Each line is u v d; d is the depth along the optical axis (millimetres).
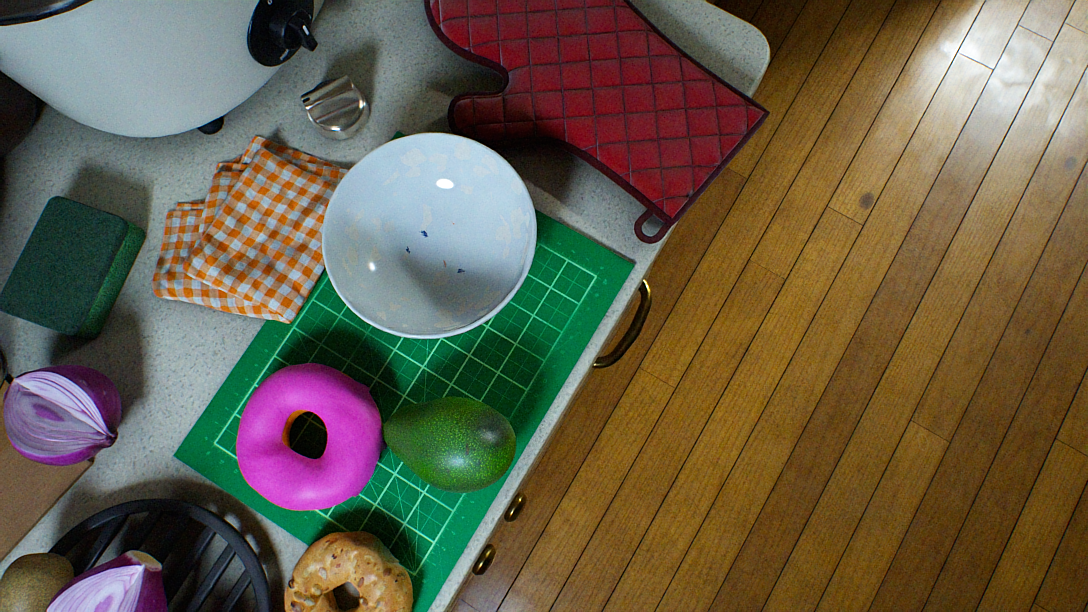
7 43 461
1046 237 1522
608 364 681
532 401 559
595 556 1408
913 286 1507
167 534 531
